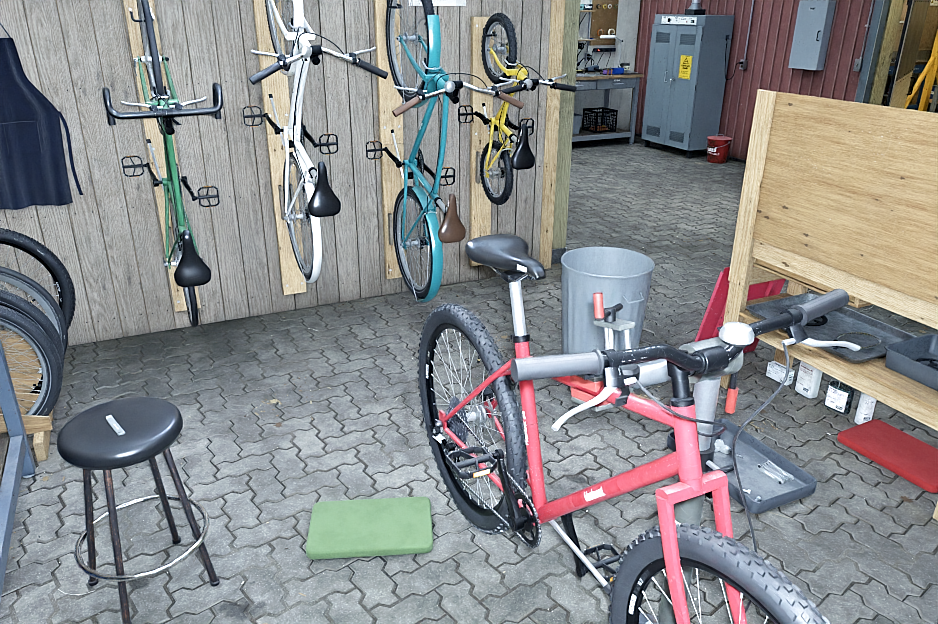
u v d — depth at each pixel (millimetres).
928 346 3001
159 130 3491
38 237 3759
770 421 3316
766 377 3704
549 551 2532
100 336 4068
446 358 3891
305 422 3297
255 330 4215
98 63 3595
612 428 3262
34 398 3189
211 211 4078
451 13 4247
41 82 3523
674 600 1186
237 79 3888
